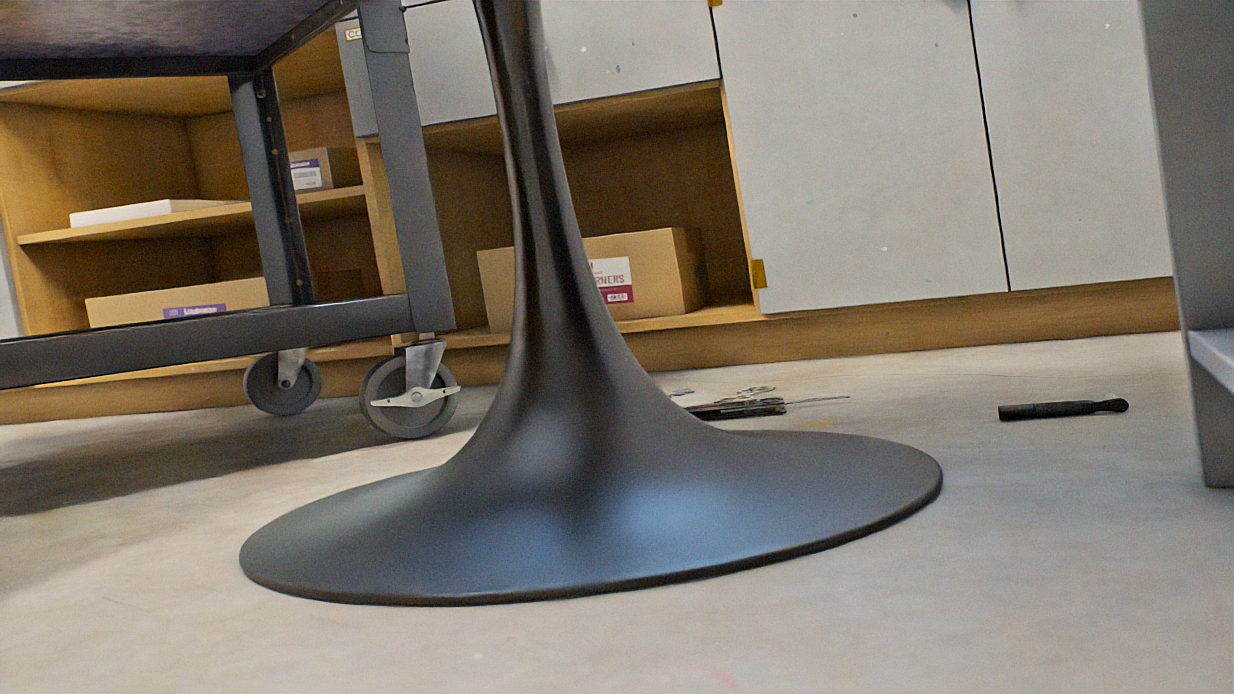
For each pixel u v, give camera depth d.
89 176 2.386
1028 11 1.577
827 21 1.660
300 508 1.014
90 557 0.954
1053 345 1.612
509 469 0.851
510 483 0.837
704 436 0.895
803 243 1.710
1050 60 1.576
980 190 1.625
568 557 0.727
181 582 0.832
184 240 2.630
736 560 0.695
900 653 0.535
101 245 2.393
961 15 1.604
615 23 1.756
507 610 0.673
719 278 2.343
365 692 0.566
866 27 1.645
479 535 0.784
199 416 2.009
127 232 2.220
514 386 0.898
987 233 1.629
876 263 1.681
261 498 1.134
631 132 2.267
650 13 1.737
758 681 0.522
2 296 2.182
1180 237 0.749
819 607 0.613
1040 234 1.608
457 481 0.871
